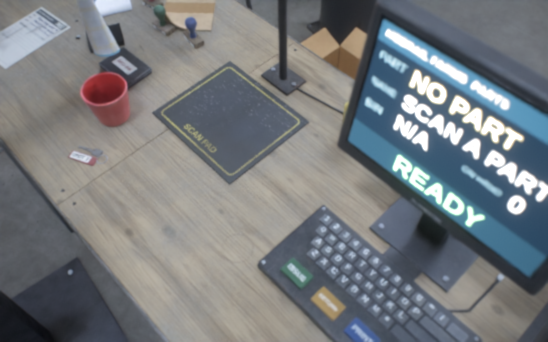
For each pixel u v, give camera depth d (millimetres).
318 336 965
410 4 749
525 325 968
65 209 1134
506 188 741
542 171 686
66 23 1488
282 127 1248
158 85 1340
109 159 1208
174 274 1042
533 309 985
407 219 1092
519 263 788
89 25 1140
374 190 1144
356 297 981
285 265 1014
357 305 972
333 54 2209
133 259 1062
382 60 795
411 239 1066
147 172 1185
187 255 1065
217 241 1081
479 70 684
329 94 1310
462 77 707
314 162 1191
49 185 1171
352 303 975
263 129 1245
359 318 958
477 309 988
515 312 983
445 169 807
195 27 1381
